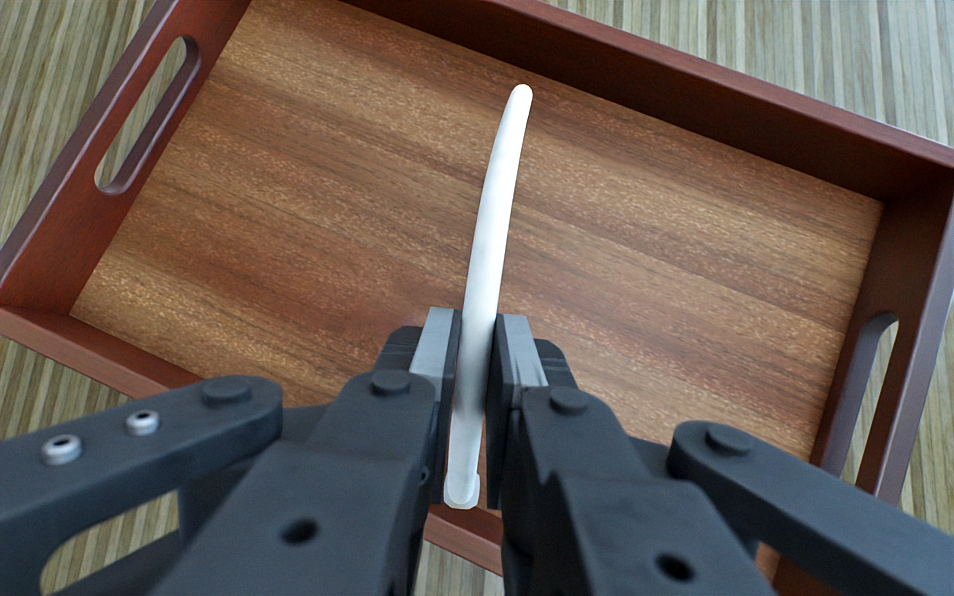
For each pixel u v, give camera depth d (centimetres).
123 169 25.7
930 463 24.6
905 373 19.8
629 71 24.0
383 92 27.2
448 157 26.4
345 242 25.6
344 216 25.9
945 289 20.3
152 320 25.1
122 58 23.3
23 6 31.1
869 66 28.8
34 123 29.5
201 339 24.8
